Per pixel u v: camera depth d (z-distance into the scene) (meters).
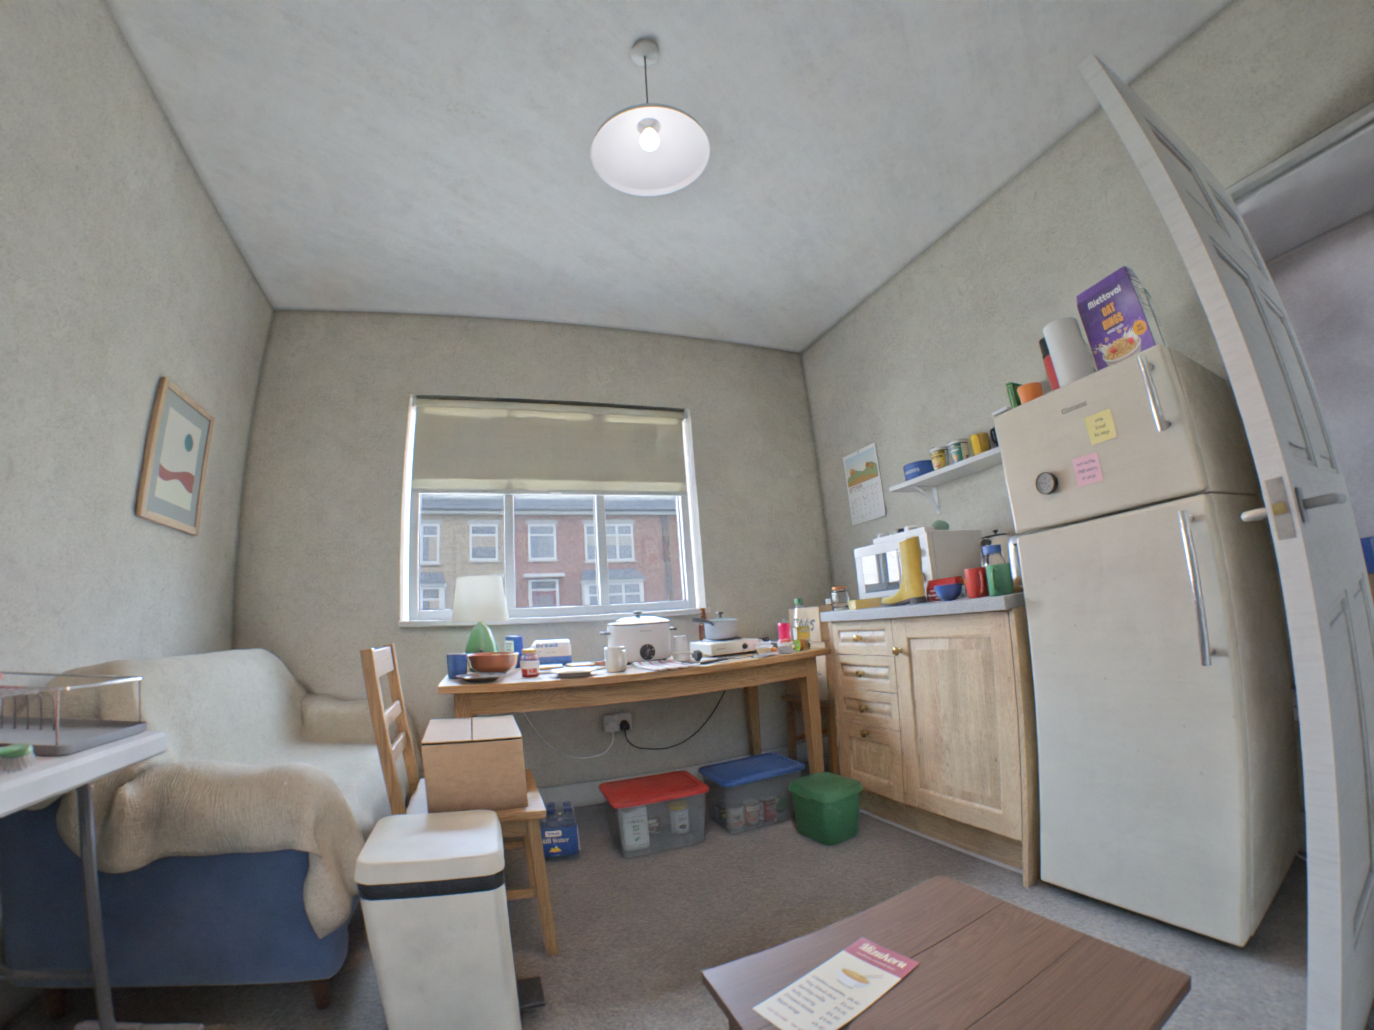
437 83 1.347
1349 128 0.783
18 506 0.802
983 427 2.149
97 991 0.485
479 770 1.224
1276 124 0.935
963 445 2.110
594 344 2.988
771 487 3.200
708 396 3.187
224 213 1.624
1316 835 0.464
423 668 2.266
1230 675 0.789
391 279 2.308
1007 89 1.441
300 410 2.293
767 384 3.376
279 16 0.990
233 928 0.754
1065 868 1.075
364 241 2.006
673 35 1.300
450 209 1.930
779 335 3.292
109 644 1.112
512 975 0.831
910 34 1.278
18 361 0.779
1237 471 1.025
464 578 2.140
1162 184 0.704
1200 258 0.664
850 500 3.050
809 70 1.438
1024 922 0.547
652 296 2.769
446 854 0.862
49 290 0.845
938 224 2.222
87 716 0.819
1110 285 1.163
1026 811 1.225
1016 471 1.361
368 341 2.500
